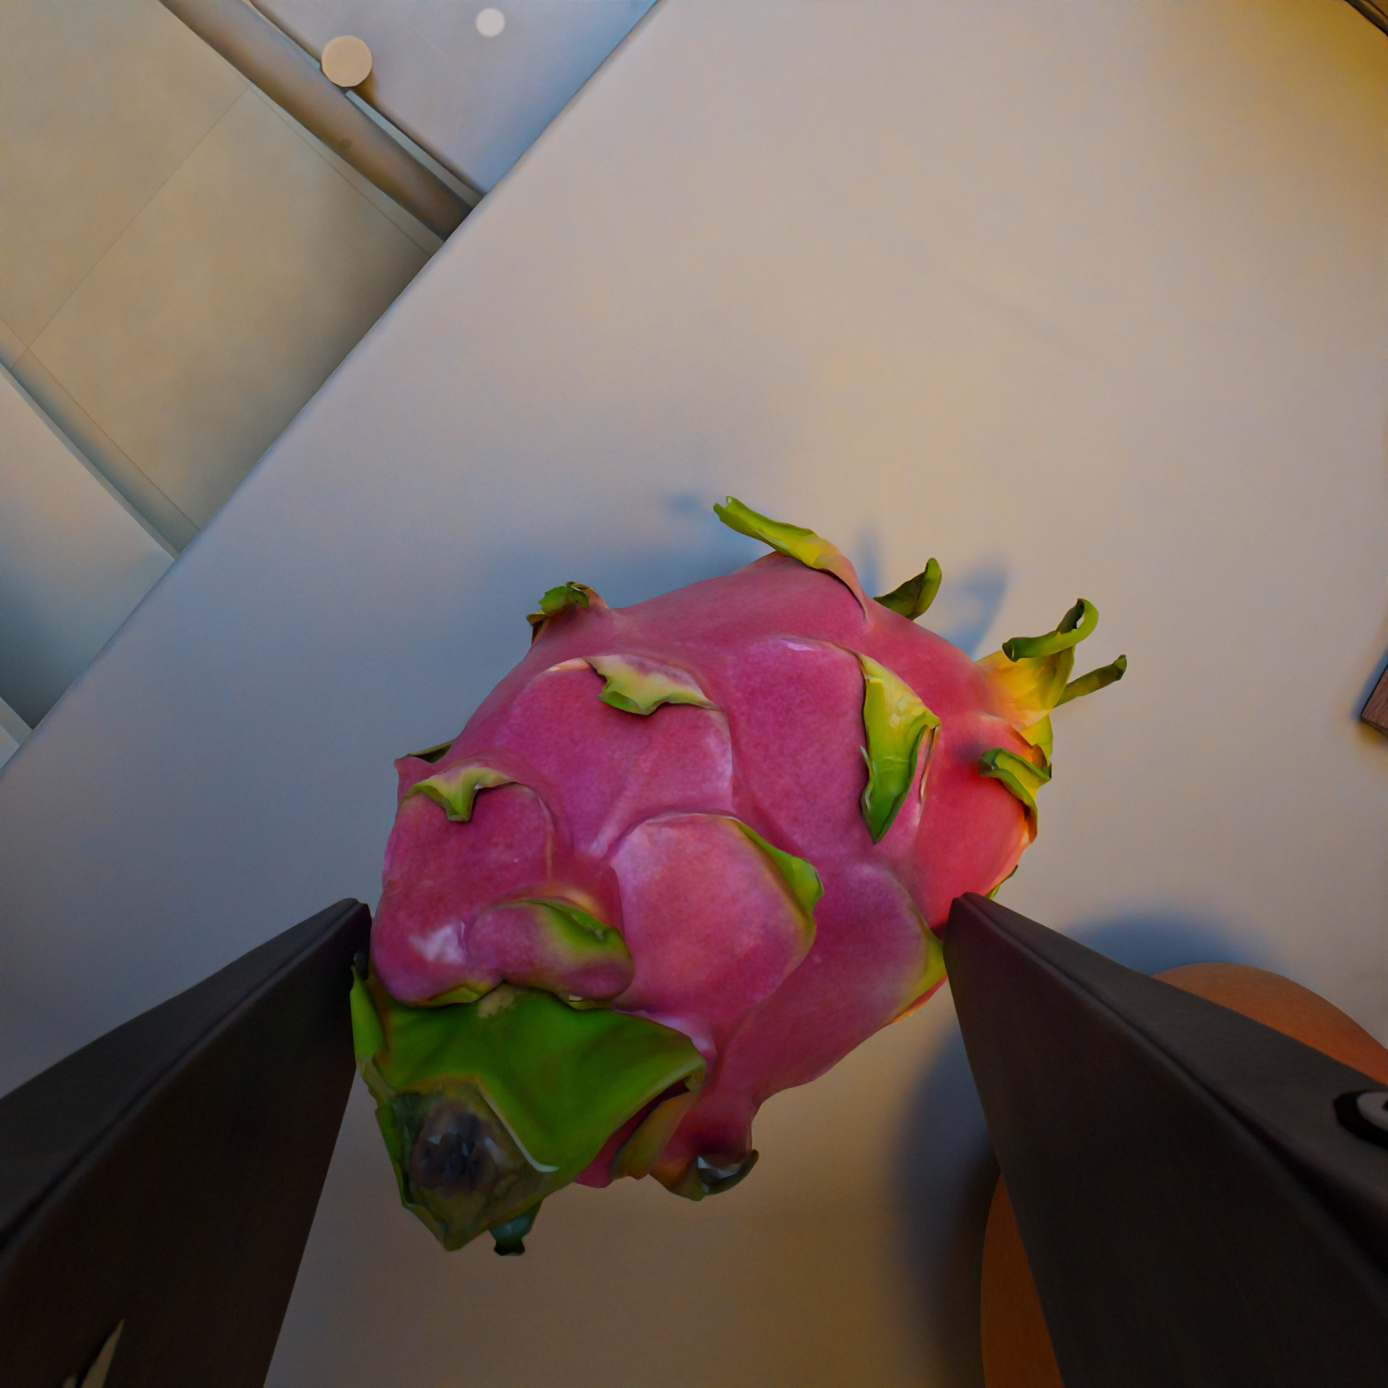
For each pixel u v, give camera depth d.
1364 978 0.180
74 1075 0.064
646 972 0.099
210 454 0.863
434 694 0.184
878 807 0.118
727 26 0.220
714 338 0.205
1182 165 0.220
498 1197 0.079
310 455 0.193
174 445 0.862
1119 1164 0.070
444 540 0.192
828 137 0.216
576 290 0.205
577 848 0.106
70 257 0.892
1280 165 0.222
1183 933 0.181
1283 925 0.182
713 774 0.116
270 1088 0.079
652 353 0.203
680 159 0.213
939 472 0.202
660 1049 0.090
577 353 0.202
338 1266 0.157
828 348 0.206
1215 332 0.212
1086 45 0.225
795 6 0.222
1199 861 0.185
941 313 0.209
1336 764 0.191
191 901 0.169
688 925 0.103
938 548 0.198
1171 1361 0.065
